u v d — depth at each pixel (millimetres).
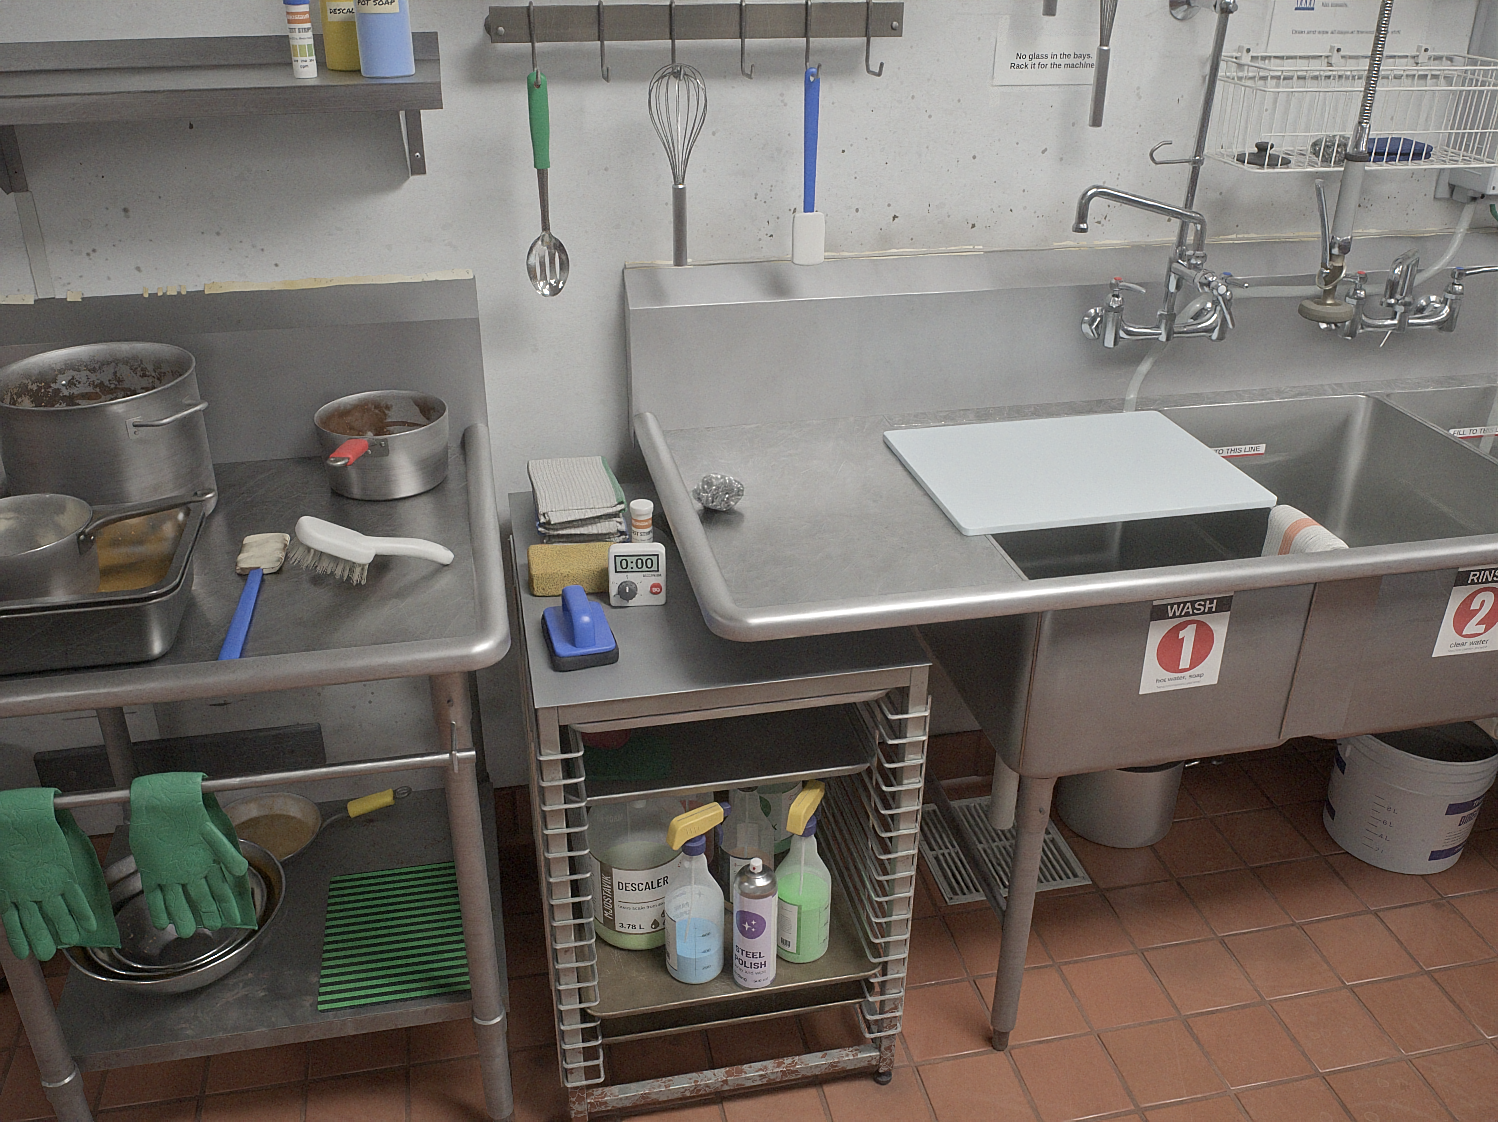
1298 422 2396
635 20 1884
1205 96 2077
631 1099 1976
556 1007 1870
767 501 1958
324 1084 2073
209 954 1868
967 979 2290
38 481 1738
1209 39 2167
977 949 2353
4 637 1473
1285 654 1833
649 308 2107
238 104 1679
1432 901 2467
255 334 1995
